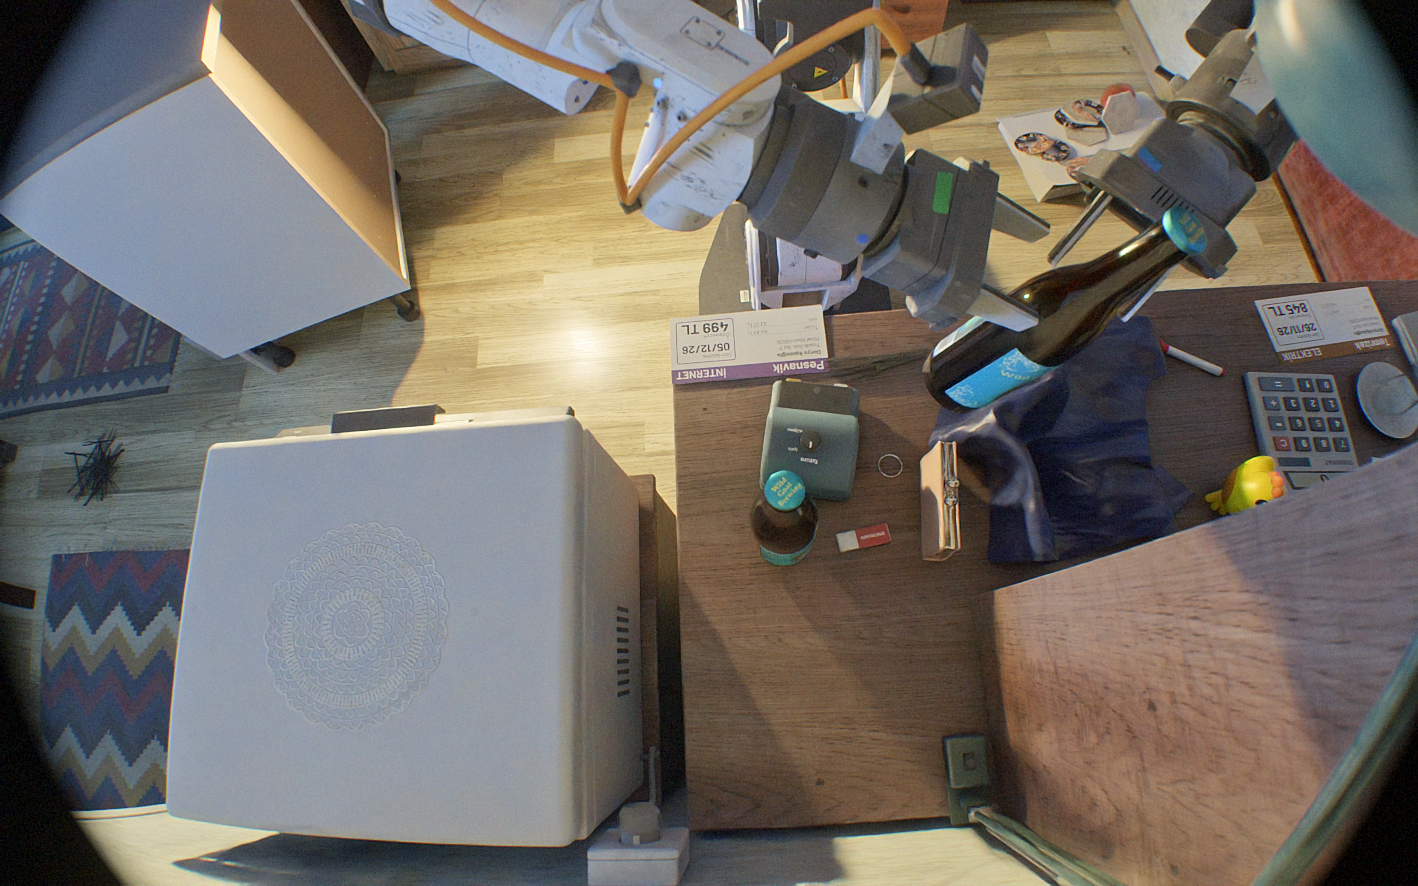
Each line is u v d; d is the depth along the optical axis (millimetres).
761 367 872
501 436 654
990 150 1870
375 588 610
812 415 758
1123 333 802
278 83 1268
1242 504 703
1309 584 248
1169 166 424
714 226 1853
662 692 925
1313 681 243
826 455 734
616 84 353
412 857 643
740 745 720
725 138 373
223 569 630
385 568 617
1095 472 731
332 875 568
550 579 601
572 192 1937
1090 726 460
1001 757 664
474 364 1765
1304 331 825
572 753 557
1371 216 1437
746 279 1591
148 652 1555
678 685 1076
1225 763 302
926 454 773
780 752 714
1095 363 813
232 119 1084
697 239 1843
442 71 2174
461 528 625
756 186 400
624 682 766
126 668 1543
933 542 723
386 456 657
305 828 540
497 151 2019
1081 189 1775
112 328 1931
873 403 844
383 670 584
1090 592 455
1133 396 800
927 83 309
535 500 628
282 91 1278
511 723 560
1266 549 275
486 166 2002
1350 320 824
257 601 616
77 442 1802
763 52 372
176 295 1404
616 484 812
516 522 623
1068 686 497
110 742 1475
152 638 1567
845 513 799
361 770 554
